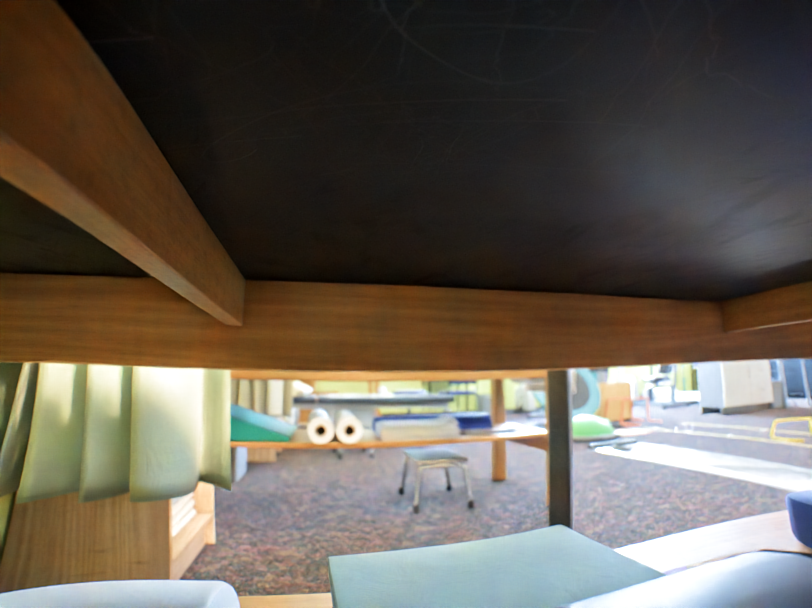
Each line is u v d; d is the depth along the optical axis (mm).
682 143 209
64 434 659
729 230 338
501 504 1773
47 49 117
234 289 441
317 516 1619
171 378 718
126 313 465
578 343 596
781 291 569
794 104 172
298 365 504
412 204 304
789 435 2829
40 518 810
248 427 1548
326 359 513
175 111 180
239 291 470
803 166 226
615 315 621
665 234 356
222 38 140
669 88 166
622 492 1790
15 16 107
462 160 241
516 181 267
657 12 128
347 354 520
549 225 344
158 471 668
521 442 1983
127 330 462
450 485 2059
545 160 239
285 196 284
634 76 161
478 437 1730
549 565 330
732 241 367
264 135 208
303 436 1776
